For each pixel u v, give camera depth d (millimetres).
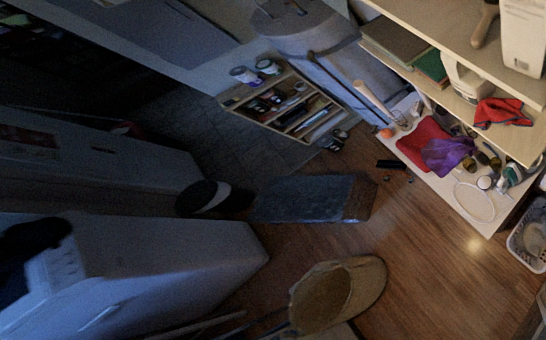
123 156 1636
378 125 2136
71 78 2751
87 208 1334
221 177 2129
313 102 1857
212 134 2362
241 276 1602
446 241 1845
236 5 1295
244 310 1610
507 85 361
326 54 1328
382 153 2240
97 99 2334
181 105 2553
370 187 1965
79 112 2281
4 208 1103
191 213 1772
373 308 1632
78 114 2178
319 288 1511
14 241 984
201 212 1718
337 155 2233
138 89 2473
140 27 1051
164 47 1135
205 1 1202
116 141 1694
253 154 2245
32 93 2282
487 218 1086
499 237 1857
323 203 1663
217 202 1757
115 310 1125
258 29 1186
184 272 1285
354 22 1420
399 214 1952
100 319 1086
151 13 1053
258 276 1734
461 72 640
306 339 1251
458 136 1246
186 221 1502
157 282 1204
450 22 440
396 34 857
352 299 1329
